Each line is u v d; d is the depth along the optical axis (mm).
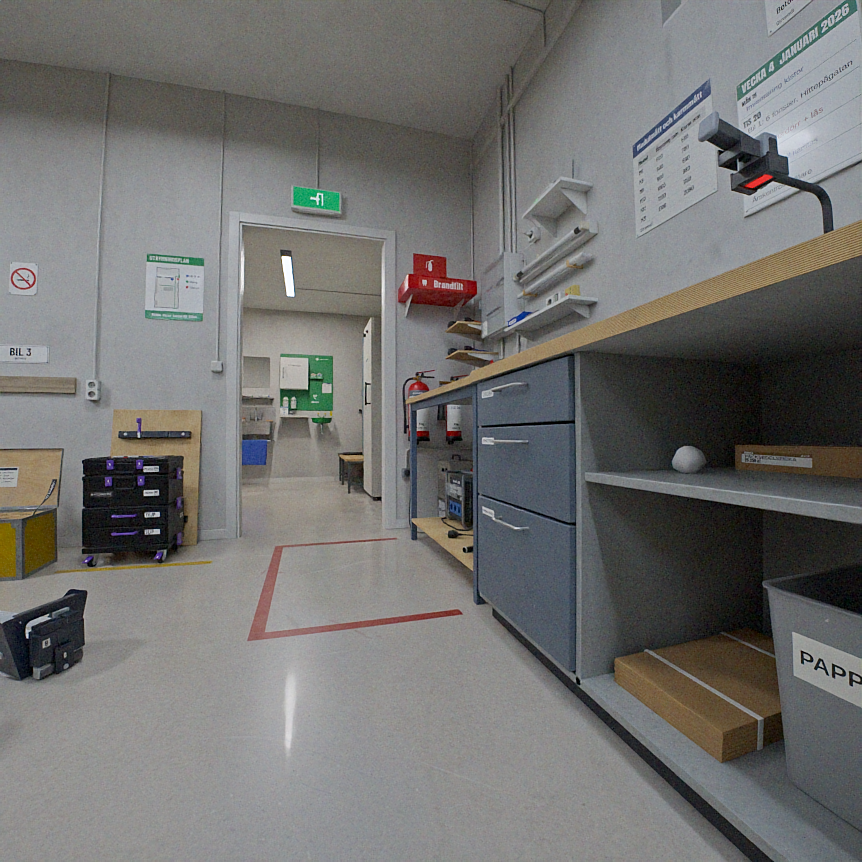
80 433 2408
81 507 2402
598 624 937
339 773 778
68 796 703
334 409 6062
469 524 2402
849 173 910
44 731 865
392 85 2639
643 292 1530
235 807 698
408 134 3014
